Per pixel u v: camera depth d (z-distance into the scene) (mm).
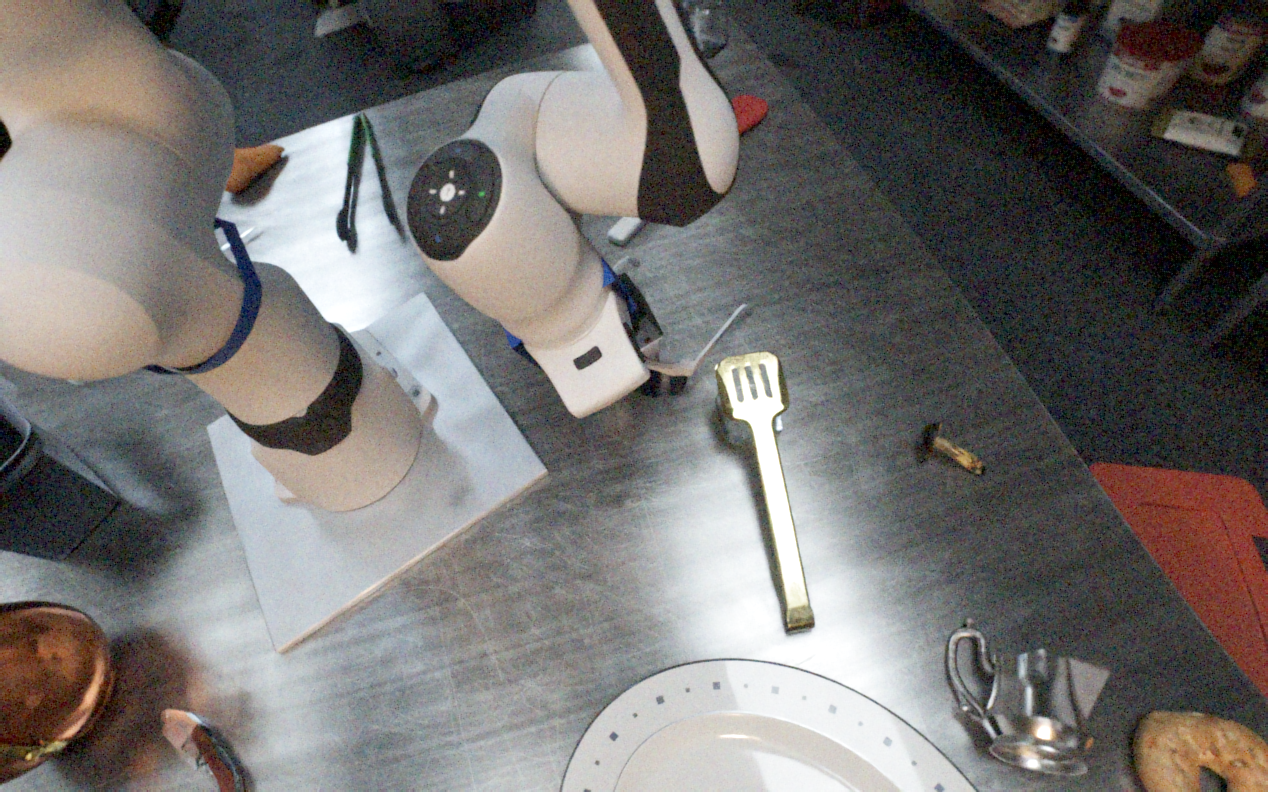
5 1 250
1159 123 1589
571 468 607
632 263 725
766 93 903
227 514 628
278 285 448
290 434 505
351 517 597
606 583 541
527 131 387
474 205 344
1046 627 467
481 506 586
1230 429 1382
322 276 810
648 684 467
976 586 494
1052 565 492
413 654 526
